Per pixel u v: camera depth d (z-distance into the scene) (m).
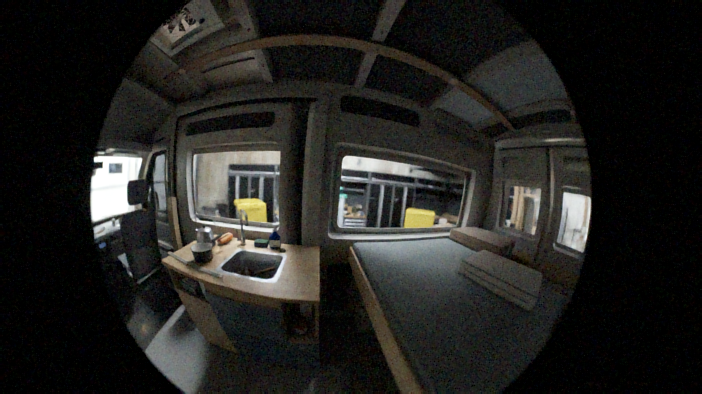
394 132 0.980
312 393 0.386
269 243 0.908
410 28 0.345
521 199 1.645
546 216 0.472
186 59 0.304
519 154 0.753
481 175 1.175
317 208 1.014
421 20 0.273
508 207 2.654
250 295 0.472
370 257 0.849
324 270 1.111
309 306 0.714
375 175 4.367
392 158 1.092
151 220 0.582
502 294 0.315
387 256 0.866
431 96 0.848
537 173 0.555
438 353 0.208
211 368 0.277
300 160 0.953
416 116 0.989
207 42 0.303
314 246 1.036
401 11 0.256
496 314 0.249
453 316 0.335
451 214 5.157
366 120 0.939
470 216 1.261
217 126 0.819
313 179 0.973
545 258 0.378
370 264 0.765
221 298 0.463
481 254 0.622
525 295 0.194
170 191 0.751
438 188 4.733
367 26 0.390
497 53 0.209
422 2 0.164
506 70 0.264
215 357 0.398
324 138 0.922
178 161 0.785
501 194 1.083
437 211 5.422
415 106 0.943
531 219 1.786
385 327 0.392
